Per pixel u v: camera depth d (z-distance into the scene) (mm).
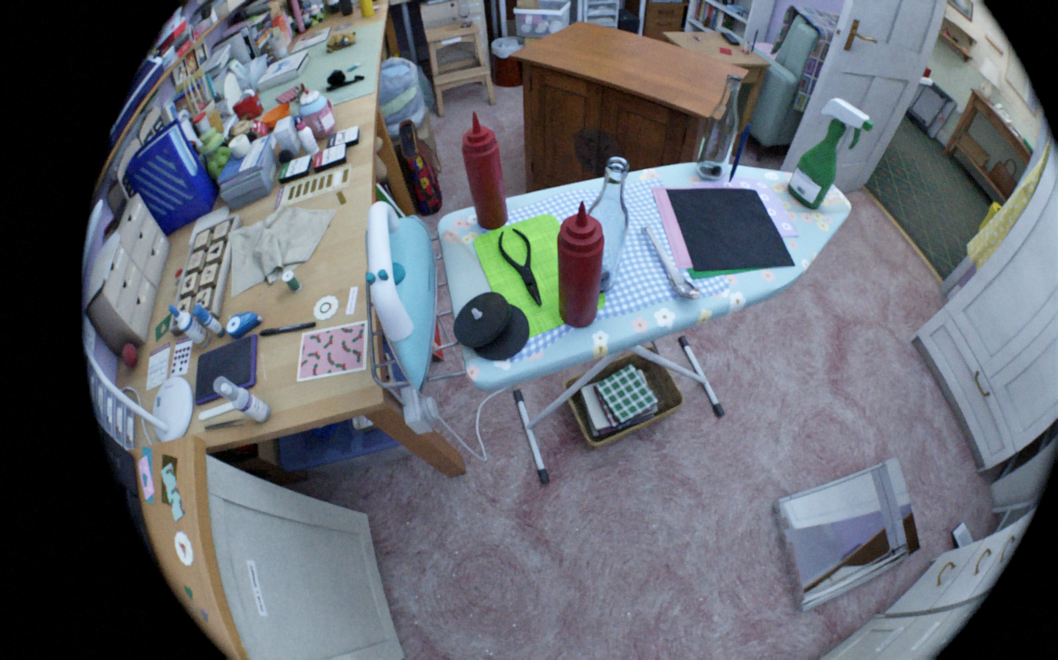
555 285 611
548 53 1376
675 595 1059
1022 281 904
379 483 1221
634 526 1185
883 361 1523
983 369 1151
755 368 1506
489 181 587
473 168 564
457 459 1190
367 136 1063
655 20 2954
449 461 1099
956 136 2430
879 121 1711
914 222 2068
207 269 738
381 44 1508
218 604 298
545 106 1518
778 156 2311
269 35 1547
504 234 666
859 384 1463
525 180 2073
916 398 1418
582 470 1286
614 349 573
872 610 949
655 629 998
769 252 660
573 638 982
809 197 720
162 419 529
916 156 2552
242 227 828
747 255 654
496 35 2937
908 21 1171
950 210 2196
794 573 1039
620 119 1377
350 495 1187
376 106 1183
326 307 729
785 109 1893
